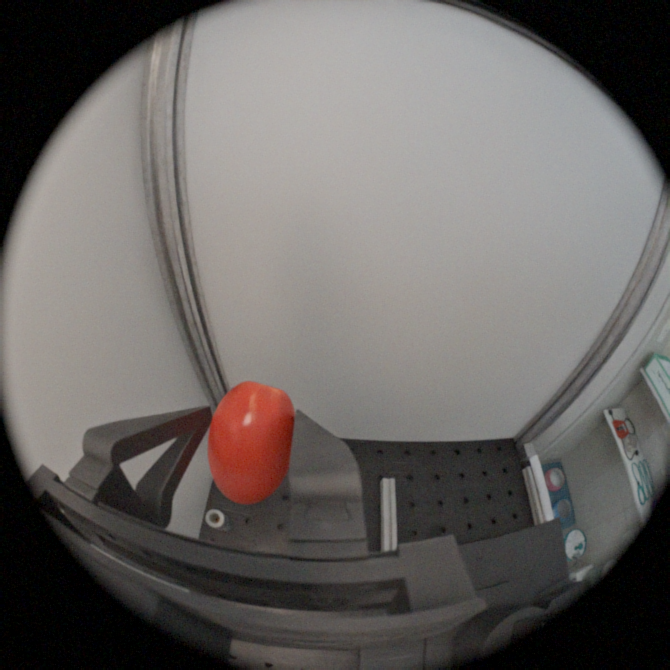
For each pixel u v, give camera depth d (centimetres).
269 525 32.0
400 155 17.7
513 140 15.3
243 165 18.3
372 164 18.3
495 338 29.4
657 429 57.5
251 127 16.1
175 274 21.8
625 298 22.7
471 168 17.7
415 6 8.2
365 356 31.9
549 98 11.5
